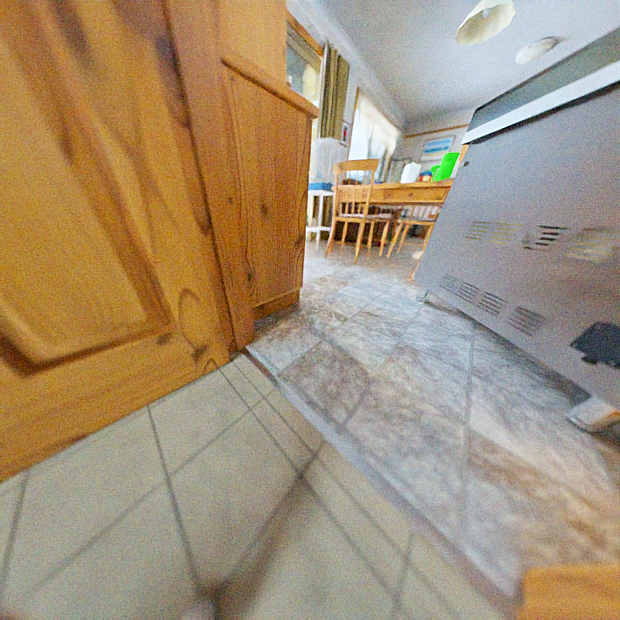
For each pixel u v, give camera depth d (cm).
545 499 35.6
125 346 38.7
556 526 32.5
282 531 30.5
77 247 28.7
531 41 202.6
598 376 42.6
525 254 57.4
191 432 43.1
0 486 33.7
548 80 52.4
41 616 23.4
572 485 37.6
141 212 31.9
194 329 48.2
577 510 34.4
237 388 54.1
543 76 53.5
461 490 36.2
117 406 42.7
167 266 38.0
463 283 78.6
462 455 41.5
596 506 35.0
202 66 32.8
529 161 57.5
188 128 34.7
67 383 34.5
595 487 37.5
